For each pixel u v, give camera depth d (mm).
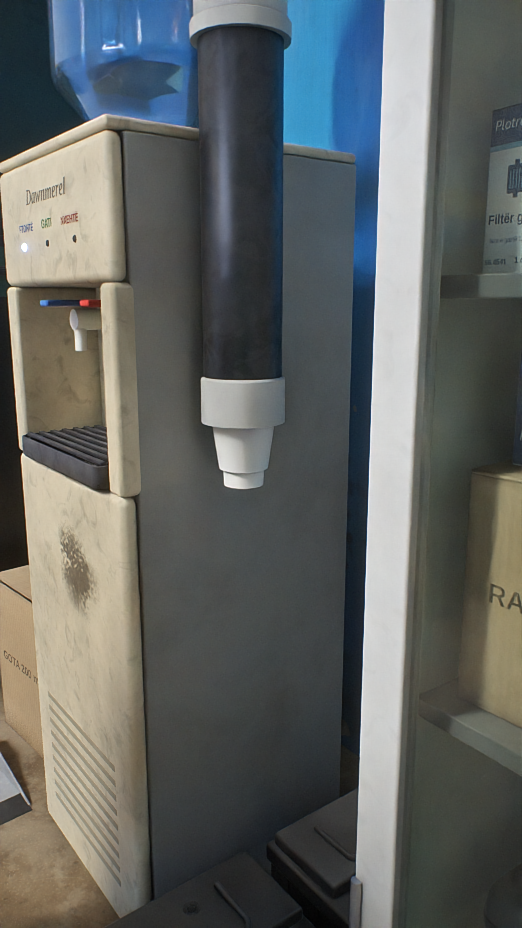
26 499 977
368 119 1054
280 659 911
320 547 918
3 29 1316
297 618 916
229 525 824
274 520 864
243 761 904
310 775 984
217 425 717
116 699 817
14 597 1243
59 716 987
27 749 1289
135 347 715
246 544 844
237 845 924
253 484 748
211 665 845
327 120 1121
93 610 836
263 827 947
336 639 967
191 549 799
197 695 840
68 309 954
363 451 1155
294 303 824
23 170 828
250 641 875
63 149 739
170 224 714
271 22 634
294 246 810
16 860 1034
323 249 835
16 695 1306
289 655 919
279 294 707
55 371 958
